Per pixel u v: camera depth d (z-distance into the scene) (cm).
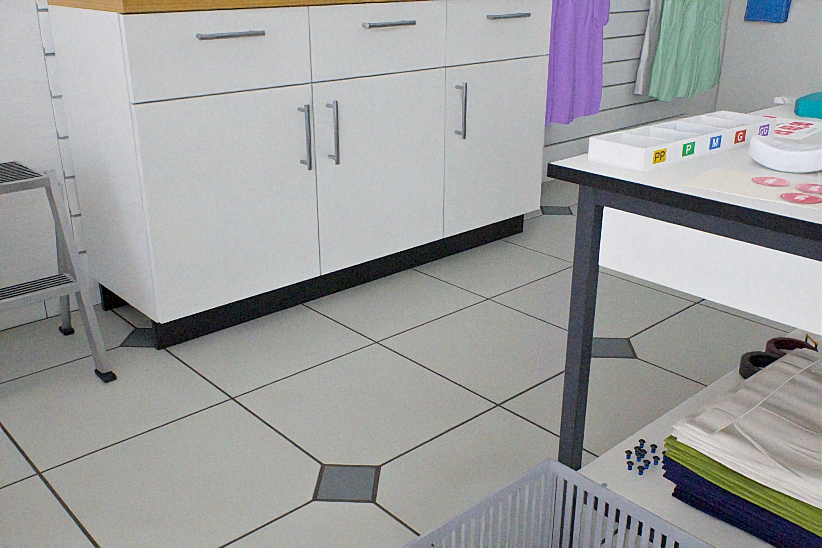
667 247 93.5
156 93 168.5
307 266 208.3
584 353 106.7
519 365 185.4
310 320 208.5
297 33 187.4
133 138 169.9
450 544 95.9
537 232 275.1
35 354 190.6
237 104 182.0
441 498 139.8
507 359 188.2
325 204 206.8
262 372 182.3
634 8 342.3
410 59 212.7
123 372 182.4
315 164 201.7
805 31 373.9
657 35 349.2
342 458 151.0
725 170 94.9
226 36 171.4
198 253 185.7
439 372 182.3
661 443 120.0
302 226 203.7
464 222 244.7
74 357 189.2
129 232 184.6
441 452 152.8
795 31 377.2
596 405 168.9
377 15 201.5
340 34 195.6
